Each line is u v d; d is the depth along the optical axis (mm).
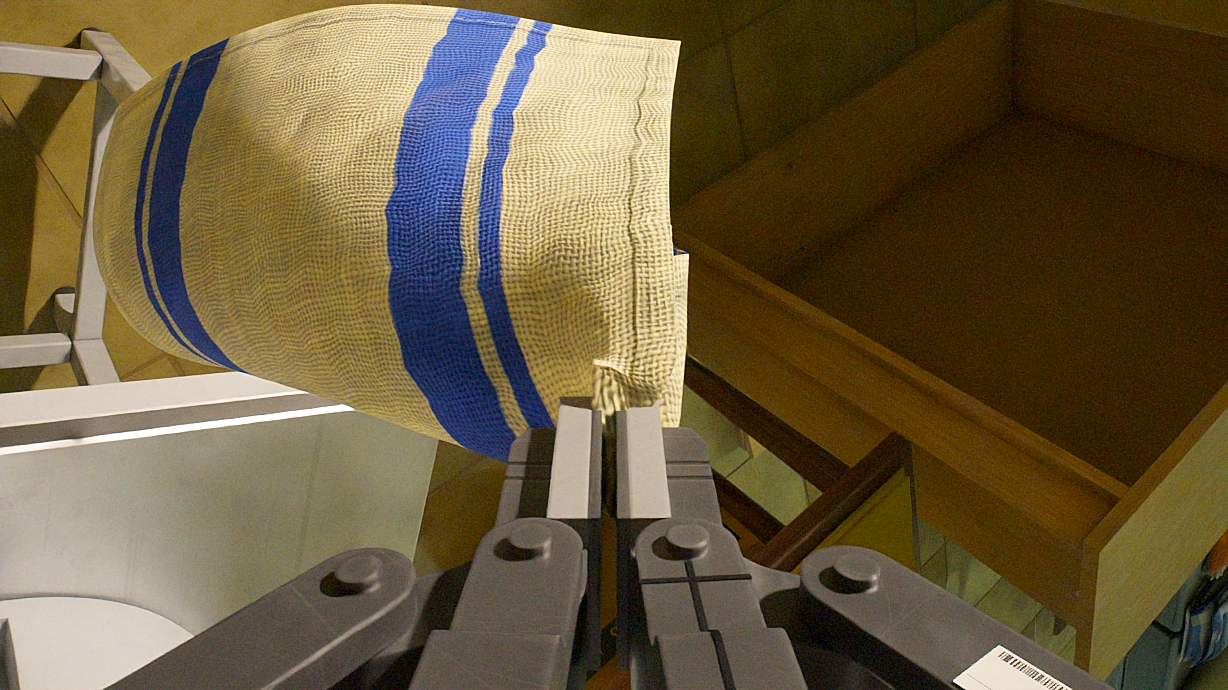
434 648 86
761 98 1606
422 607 107
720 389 1185
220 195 230
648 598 101
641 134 198
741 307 1364
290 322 203
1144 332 1493
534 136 201
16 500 321
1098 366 1458
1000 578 3025
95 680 318
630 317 154
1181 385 1397
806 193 1737
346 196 204
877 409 1160
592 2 1333
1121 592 1023
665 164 185
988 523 1194
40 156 983
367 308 188
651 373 146
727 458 1897
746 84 1573
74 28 962
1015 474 1045
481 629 96
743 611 99
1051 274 1641
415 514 430
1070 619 1155
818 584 103
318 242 202
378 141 211
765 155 1638
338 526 406
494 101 214
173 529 360
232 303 218
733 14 1503
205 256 228
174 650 93
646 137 196
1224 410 1030
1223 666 3067
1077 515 989
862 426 1327
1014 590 3133
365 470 405
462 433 177
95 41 911
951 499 1236
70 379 1075
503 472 1535
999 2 1910
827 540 957
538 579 104
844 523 968
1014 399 1442
